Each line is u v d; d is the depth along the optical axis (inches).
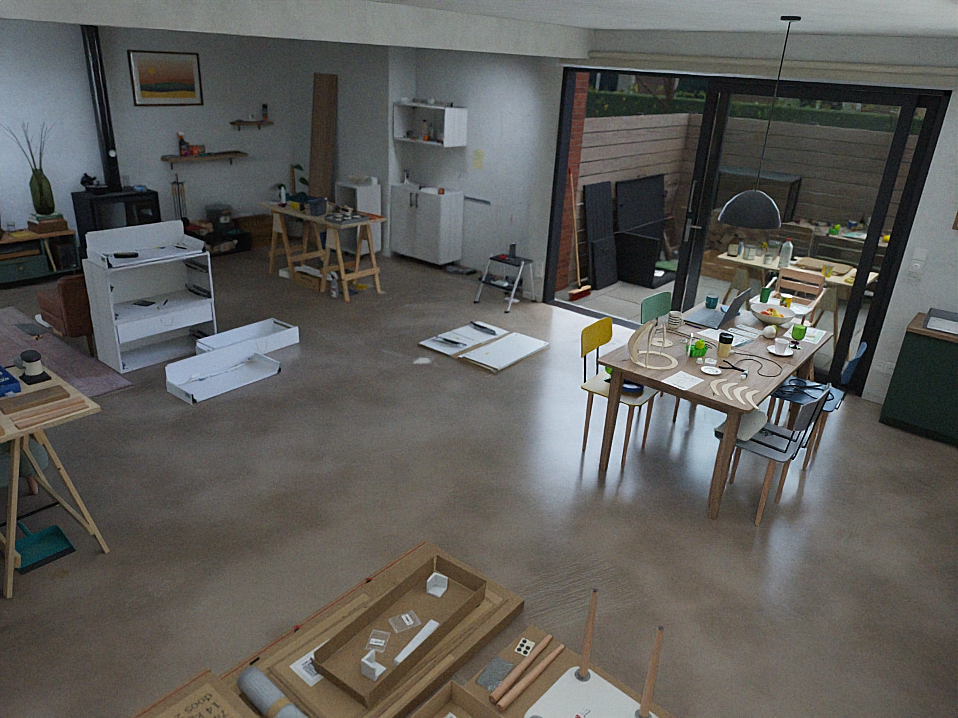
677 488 165.25
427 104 302.79
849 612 129.89
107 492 151.78
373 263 284.41
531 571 135.62
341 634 110.79
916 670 117.92
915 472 177.93
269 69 339.03
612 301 293.86
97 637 115.04
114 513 145.22
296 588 127.93
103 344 208.23
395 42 175.82
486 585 127.70
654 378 150.85
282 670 107.08
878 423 202.30
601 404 204.02
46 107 271.10
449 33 189.17
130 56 288.37
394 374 215.43
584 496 160.12
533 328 259.05
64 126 277.79
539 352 237.70
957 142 185.17
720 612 128.09
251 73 332.45
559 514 153.22
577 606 127.54
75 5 120.00
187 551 135.61
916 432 197.31
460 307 276.38
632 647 119.23
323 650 107.97
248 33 145.36
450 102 302.27
